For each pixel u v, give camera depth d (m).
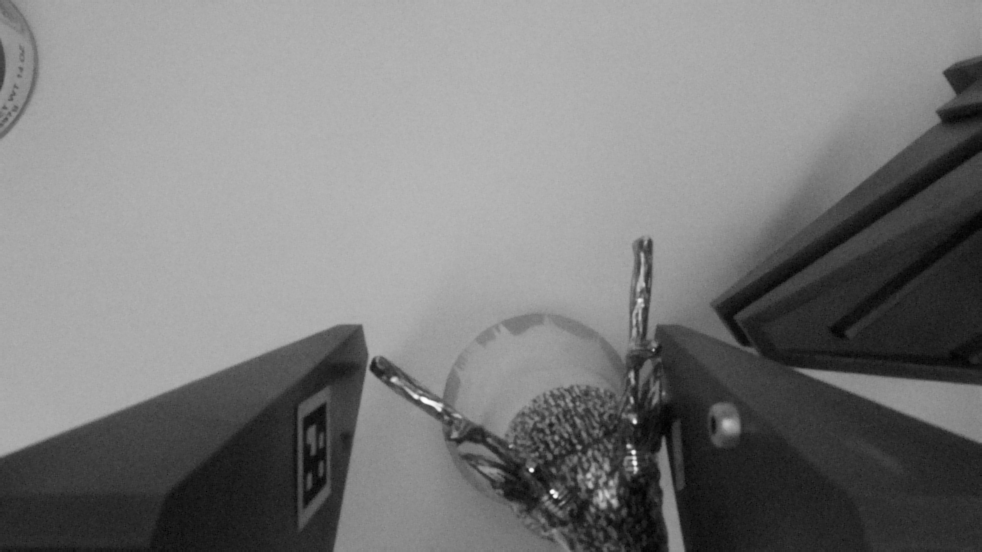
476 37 0.318
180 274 0.307
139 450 0.079
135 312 0.306
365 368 0.159
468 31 0.318
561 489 0.141
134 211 0.308
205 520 0.076
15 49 0.295
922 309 0.141
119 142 0.309
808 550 0.076
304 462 0.111
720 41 0.322
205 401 0.097
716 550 0.110
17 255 0.305
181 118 0.311
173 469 0.073
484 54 0.317
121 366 0.304
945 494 0.067
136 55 0.311
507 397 0.197
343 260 0.310
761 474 0.090
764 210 0.319
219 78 0.312
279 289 0.309
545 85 0.318
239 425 0.087
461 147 0.315
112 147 0.309
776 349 0.139
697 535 0.121
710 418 0.103
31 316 0.304
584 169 0.316
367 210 0.312
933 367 0.133
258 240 0.309
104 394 0.304
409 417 0.308
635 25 0.321
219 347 0.306
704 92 0.320
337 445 0.133
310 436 0.114
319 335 0.143
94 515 0.066
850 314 0.140
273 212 0.310
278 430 0.099
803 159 0.320
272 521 0.097
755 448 0.092
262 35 0.314
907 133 0.323
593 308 0.313
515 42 0.318
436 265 0.312
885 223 0.138
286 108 0.313
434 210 0.313
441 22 0.317
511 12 0.319
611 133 0.318
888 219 0.139
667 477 0.311
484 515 0.307
